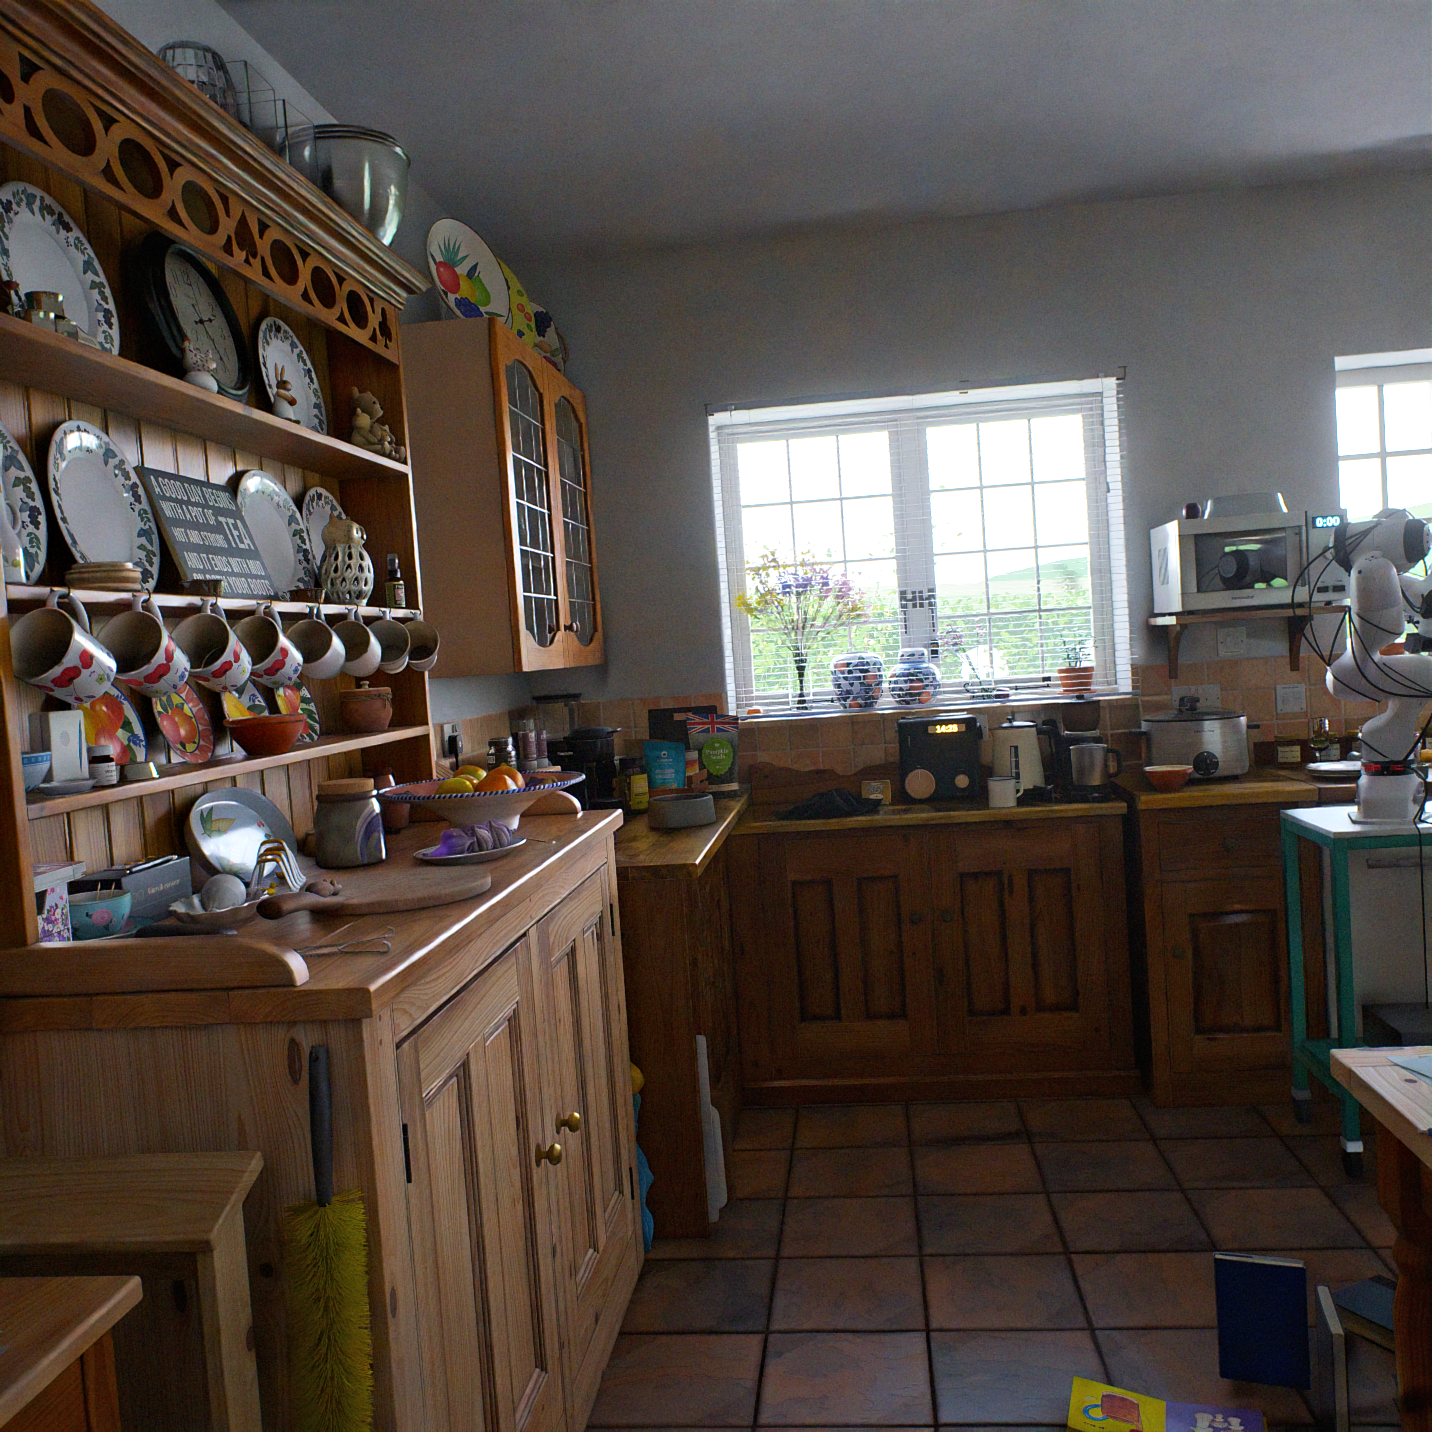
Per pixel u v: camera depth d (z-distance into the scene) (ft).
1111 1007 12.218
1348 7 9.270
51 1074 4.843
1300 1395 7.373
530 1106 6.808
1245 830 11.578
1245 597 12.102
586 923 8.374
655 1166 9.847
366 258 8.500
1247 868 11.597
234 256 6.853
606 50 9.160
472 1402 5.726
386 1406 4.779
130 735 6.335
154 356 6.963
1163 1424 7.128
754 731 13.891
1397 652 13.349
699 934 10.340
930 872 12.325
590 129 10.507
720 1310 8.753
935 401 13.978
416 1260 5.075
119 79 5.732
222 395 6.997
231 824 7.301
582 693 14.083
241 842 7.289
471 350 10.379
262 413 7.049
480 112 10.039
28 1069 4.852
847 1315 8.574
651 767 12.993
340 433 9.341
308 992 4.647
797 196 12.419
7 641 4.831
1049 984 12.274
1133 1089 12.190
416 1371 4.996
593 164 11.255
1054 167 12.096
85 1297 3.975
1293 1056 11.233
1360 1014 11.560
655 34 8.976
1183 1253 9.096
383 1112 4.833
